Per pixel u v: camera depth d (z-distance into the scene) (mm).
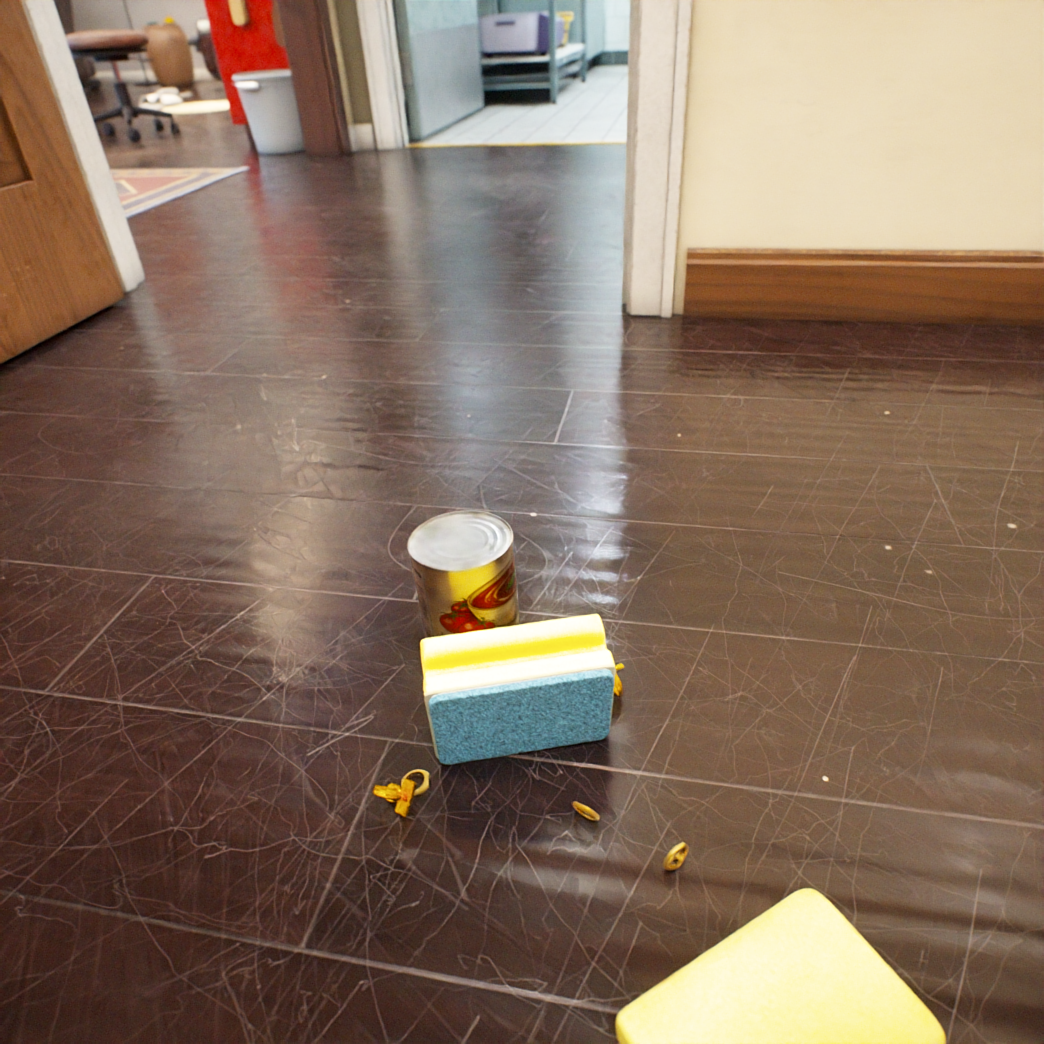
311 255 1673
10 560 771
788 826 490
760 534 752
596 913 449
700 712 571
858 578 690
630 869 471
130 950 443
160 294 1486
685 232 1197
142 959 439
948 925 435
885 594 671
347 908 458
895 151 1080
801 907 393
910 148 1075
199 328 1316
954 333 1152
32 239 1235
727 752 540
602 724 538
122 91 3353
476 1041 397
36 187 1235
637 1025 351
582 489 835
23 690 620
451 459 902
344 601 695
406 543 766
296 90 2651
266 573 735
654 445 909
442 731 511
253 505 837
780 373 1061
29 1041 406
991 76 1011
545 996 413
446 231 1796
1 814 524
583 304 1332
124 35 3166
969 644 617
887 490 807
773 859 472
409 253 1652
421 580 563
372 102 2760
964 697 572
